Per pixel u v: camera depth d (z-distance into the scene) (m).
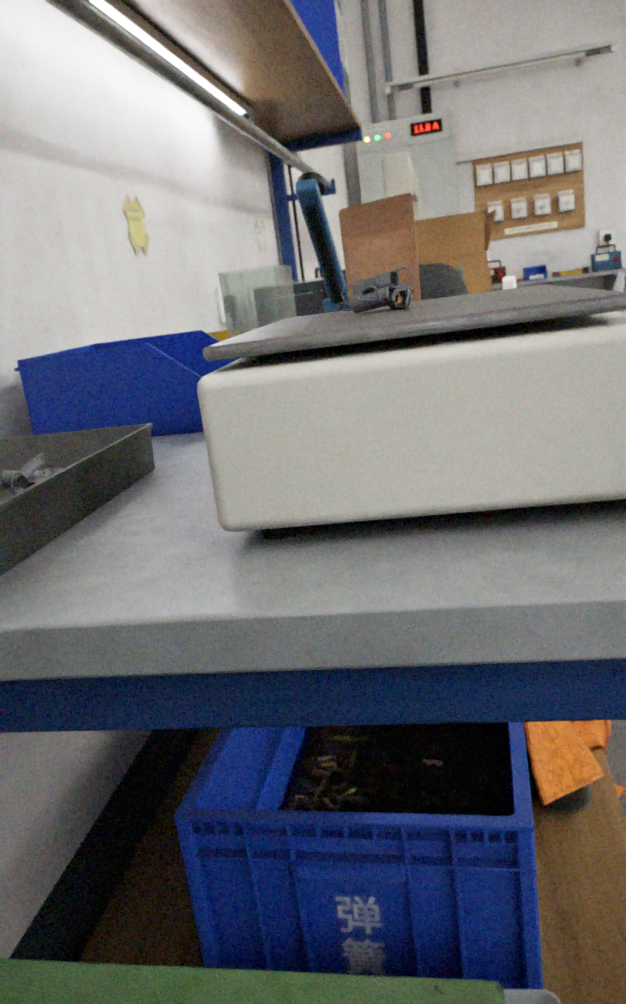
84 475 0.558
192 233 1.717
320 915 0.831
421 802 1.075
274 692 0.401
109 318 1.263
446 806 1.057
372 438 0.408
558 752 1.067
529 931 0.765
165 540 0.479
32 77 1.079
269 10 1.308
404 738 1.237
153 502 0.576
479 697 0.381
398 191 2.579
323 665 0.352
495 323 0.393
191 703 0.412
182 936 0.963
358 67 4.631
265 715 0.406
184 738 1.442
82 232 1.192
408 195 0.927
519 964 0.795
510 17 4.423
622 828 1.040
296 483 0.420
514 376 0.389
